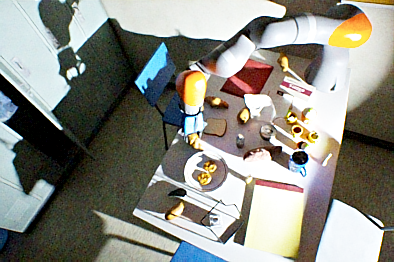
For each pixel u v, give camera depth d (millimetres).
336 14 1015
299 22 955
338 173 1763
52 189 2030
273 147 1122
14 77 1362
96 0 1847
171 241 1715
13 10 1336
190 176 1163
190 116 1134
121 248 1741
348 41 992
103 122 2404
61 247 1811
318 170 1078
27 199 1795
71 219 1927
